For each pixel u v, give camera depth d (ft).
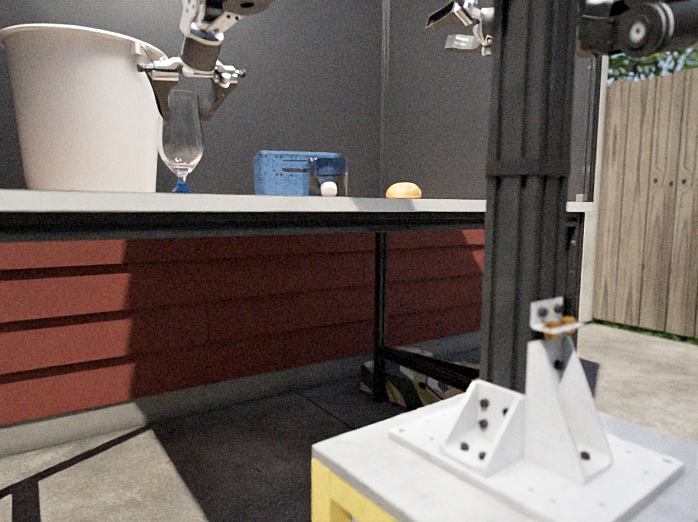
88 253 5.001
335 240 6.670
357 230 2.679
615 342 9.020
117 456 4.794
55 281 4.882
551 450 1.609
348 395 6.388
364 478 1.624
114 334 5.223
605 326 10.290
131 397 5.357
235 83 2.720
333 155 3.949
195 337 5.701
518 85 1.628
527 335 1.655
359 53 5.680
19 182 3.978
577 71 3.930
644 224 9.484
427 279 7.749
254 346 6.165
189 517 3.868
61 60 2.577
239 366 6.051
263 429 5.398
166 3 4.471
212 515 3.895
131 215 2.031
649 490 1.512
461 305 8.244
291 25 5.175
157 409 5.544
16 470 4.528
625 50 1.938
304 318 6.508
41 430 4.919
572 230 3.880
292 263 6.360
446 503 1.491
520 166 1.632
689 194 8.827
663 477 1.585
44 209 1.830
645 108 9.359
